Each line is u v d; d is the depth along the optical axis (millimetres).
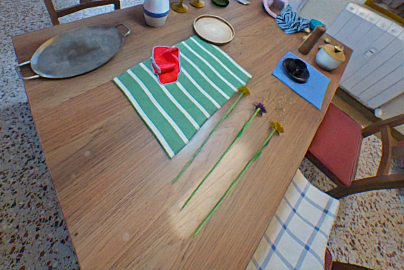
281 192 448
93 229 332
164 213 373
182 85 622
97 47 654
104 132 462
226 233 370
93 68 588
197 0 1017
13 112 1070
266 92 682
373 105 1533
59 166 389
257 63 789
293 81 753
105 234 331
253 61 792
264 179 463
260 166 485
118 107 519
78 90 527
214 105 591
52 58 578
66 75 548
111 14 811
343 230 997
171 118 529
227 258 343
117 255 315
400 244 997
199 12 981
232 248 355
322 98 716
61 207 344
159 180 414
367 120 1653
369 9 1431
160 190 401
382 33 1393
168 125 512
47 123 445
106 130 467
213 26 900
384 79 1422
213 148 495
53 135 429
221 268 331
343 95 1772
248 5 1170
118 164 419
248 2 1192
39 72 529
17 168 890
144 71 627
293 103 670
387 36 1329
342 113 1068
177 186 413
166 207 381
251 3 1201
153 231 349
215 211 394
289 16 1106
